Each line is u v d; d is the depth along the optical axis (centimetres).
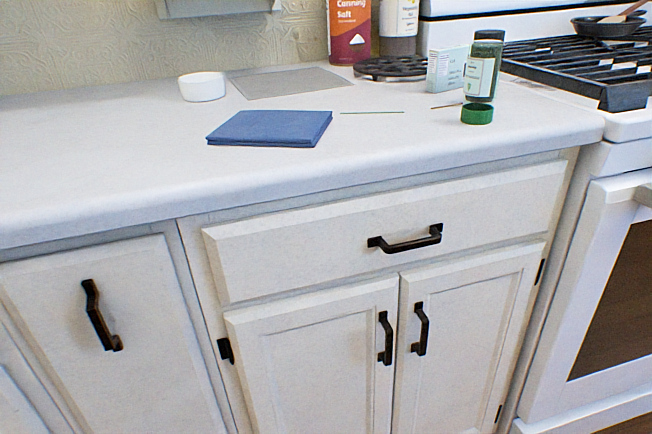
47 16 84.8
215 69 99.0
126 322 54.5
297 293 62.3
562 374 86.8
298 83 84.7
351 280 64.2
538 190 63.3
